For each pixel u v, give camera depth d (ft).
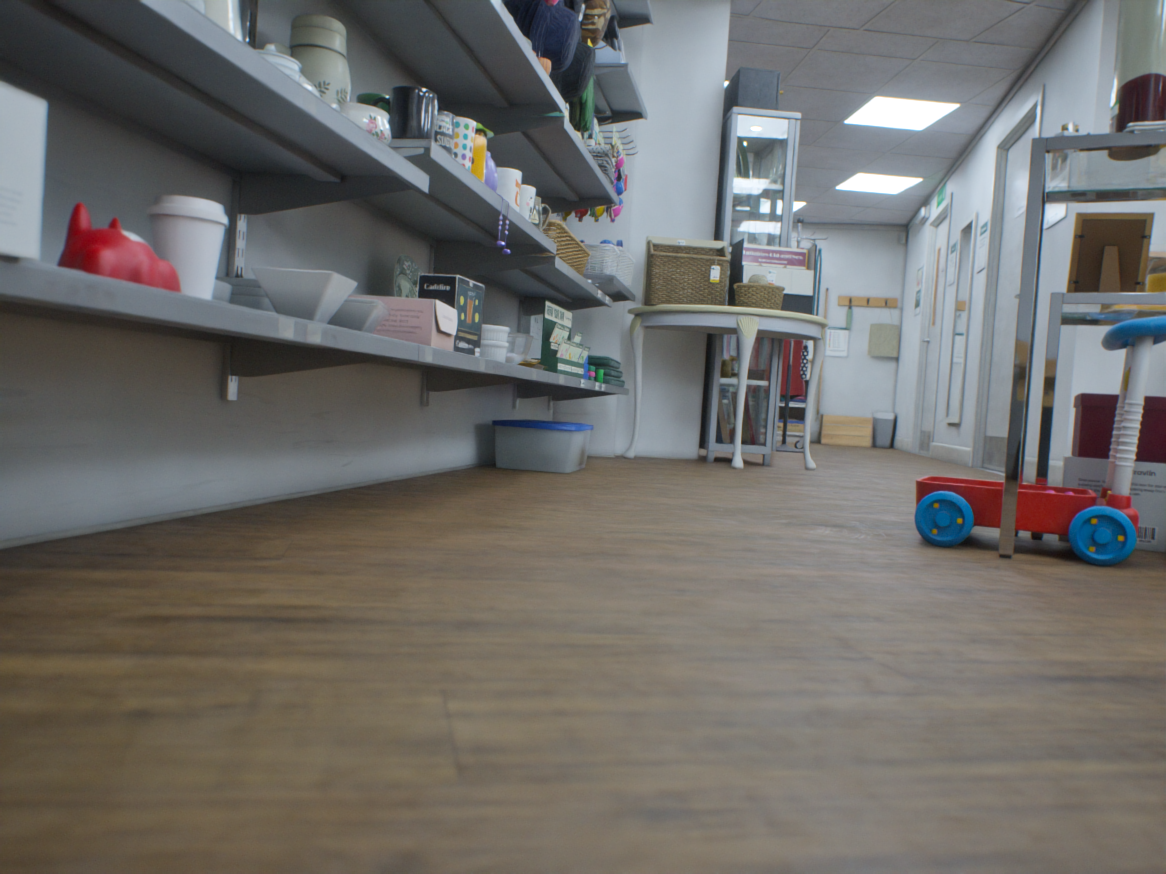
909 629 3.546
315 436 6.720
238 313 3.488
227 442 5.615
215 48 3.231
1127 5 5.744
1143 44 5.617
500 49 7.231
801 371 22.240
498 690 2.470
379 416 7.819
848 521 7.282
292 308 4.340
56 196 4.145
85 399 4.413
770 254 14.234
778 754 2.136
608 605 3.617
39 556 3.834
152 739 1.980
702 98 14.968
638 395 14.283
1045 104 16.263
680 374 15.106
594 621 3.333
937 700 2.643
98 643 2.656
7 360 3.942
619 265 12.543
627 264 13.112
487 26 6.801
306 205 5.410
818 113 20.920
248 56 3.432
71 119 4.200
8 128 2.335
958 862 1.662
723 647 3.084
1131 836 1.819
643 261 14.984
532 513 6.435
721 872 1.568
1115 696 2.807
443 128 5.664
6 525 4.000
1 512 3.969
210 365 5.386
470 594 3.651
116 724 2.051
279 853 1.534
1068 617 3.990
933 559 5.483
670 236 15.007
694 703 2.470
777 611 3.715
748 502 8.325
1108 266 7.073
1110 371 13.680
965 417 20.840
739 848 1.659
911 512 8.404
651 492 8.683
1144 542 6.652
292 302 4.325
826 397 32.567
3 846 1.497
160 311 3.041
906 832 1.770
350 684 2.437
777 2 15.479
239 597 3.340
